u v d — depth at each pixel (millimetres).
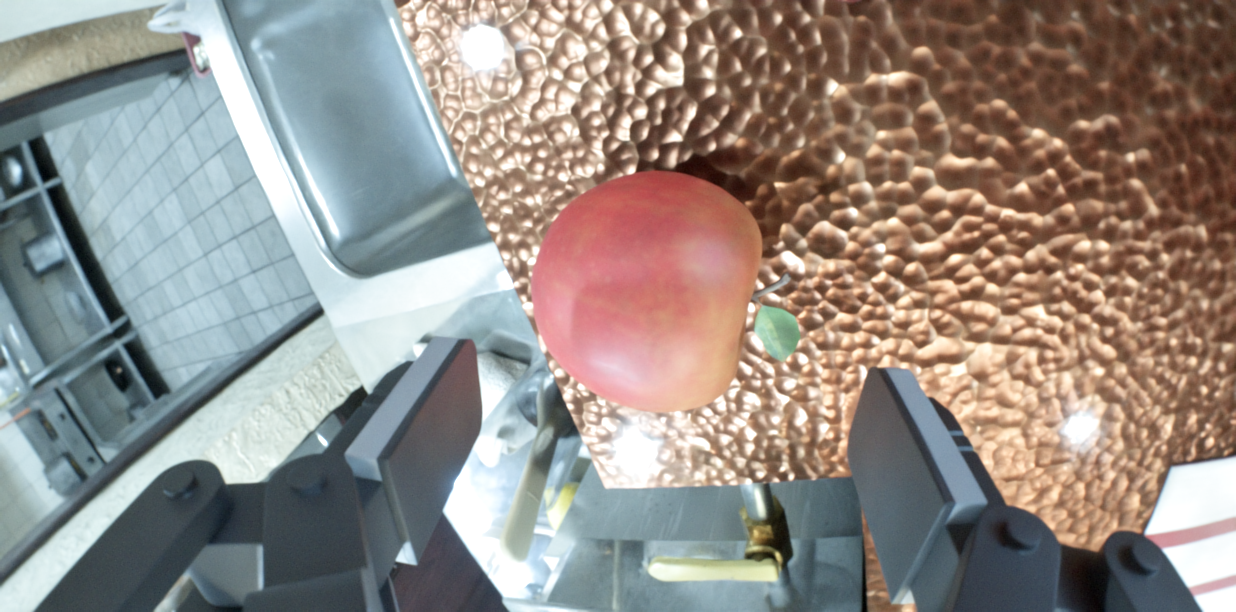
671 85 144
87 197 2274
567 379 210
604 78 150
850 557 289
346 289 548
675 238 114
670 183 123
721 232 116
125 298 2588
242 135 498
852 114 131
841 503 386
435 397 85
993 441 159
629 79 147
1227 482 123
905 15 114
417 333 566
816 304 161
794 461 192
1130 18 88
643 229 115
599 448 222
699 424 199
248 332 2157
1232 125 85
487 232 497
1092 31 95
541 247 135
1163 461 134
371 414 85
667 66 142
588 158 164
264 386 1207
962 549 58
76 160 2164
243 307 2080
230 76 466
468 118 170
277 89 499
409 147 667
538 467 343
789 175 145
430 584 1553
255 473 1055
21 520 2148
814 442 185
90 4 829
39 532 825
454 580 1646
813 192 145
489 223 187
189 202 1899
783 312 134
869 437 90
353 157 585
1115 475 145
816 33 124
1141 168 104
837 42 123
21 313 2371
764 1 125
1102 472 147
